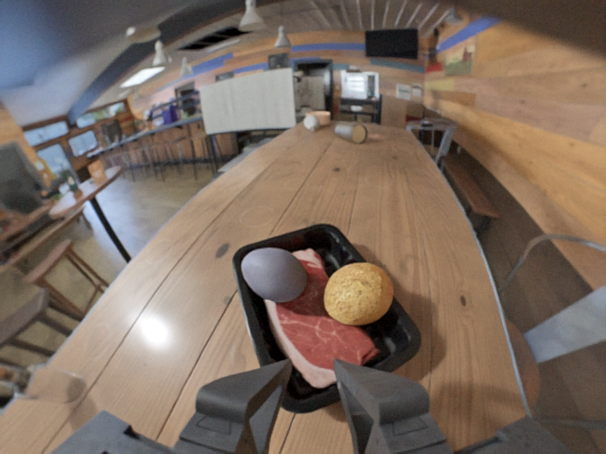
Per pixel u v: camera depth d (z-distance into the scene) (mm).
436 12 1661
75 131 4281
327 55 4087
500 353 147
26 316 362
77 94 2792
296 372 183
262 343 175
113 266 1606
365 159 638
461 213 396
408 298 248
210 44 3498
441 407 123
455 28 1602
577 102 434
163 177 3238
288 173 563
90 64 1877
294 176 546
